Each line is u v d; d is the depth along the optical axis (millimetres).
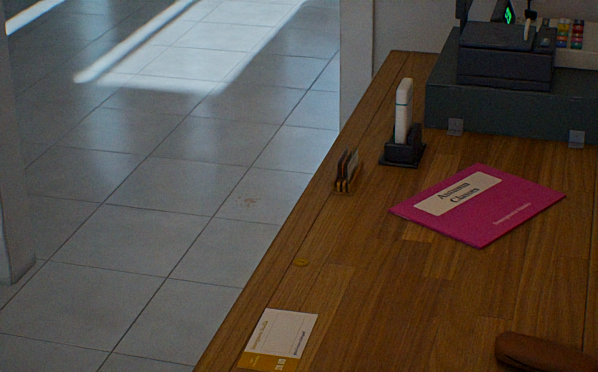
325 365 1551
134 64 5434
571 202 2006
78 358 3134
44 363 3111
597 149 2223
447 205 1988
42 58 5546
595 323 1636
